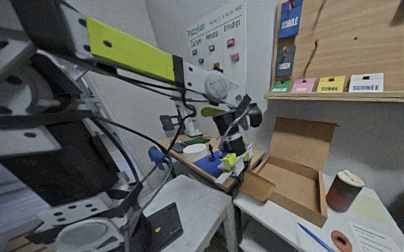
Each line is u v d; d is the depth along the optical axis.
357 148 0.429
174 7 0.694
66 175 0.130
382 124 0.367
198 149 0.584
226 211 0.360
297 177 0.494
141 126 0.985
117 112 0.846
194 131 0.902
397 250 0.257
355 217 0.330
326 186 0.450
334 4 0.318
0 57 0.087
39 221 0.968
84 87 2.798
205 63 0.699
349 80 0.357
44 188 0.124
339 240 0.272
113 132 3.260
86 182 0.143
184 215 0.313
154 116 1.049
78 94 0.135
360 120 0.394
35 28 0.088
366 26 0.301
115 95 0.818
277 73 0.458
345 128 0.427
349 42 0.328
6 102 0.097
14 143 0.107
